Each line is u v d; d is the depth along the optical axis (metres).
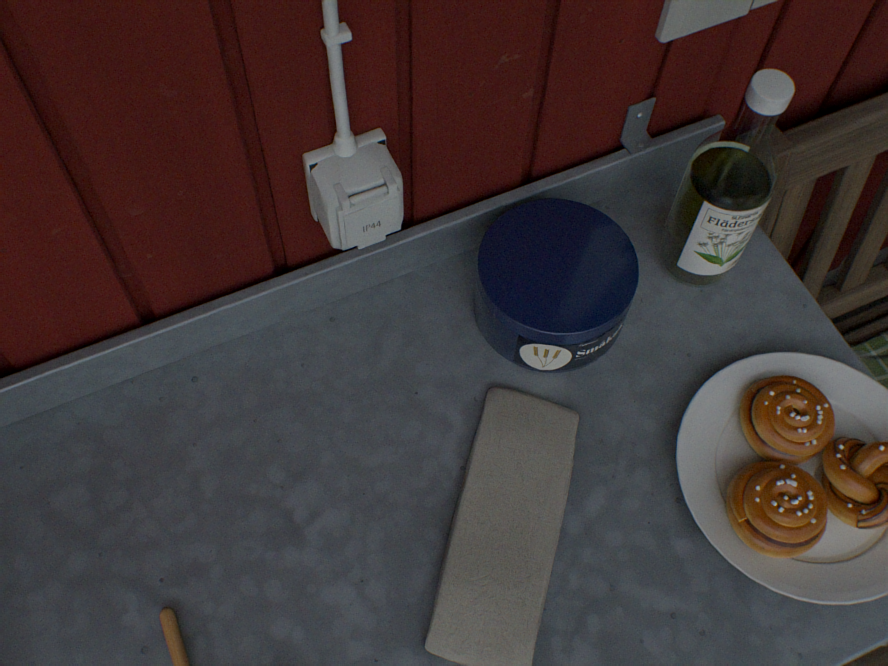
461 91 0.816
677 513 0.856
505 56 0.803
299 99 0.741
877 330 1.453
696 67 0.939
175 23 0.633
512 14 0.765
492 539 0.826
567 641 0.802
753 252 0.991
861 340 1.445
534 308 0.867
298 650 0.797
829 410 0.865
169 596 0.817
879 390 0.894
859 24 1.002
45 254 0.762
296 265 0.924
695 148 1.014
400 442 0.886
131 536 0.841
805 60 1.015
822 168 1.070
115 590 0.819
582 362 0.912
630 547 0.841
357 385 0.914
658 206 1.018
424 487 0.866
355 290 0.956
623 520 0.853
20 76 0.628
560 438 0.874
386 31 0.721
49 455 0.877
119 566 0.829
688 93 0.972
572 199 0.992
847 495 0.832
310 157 0.789
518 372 0.922
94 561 0.830
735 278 0.975
